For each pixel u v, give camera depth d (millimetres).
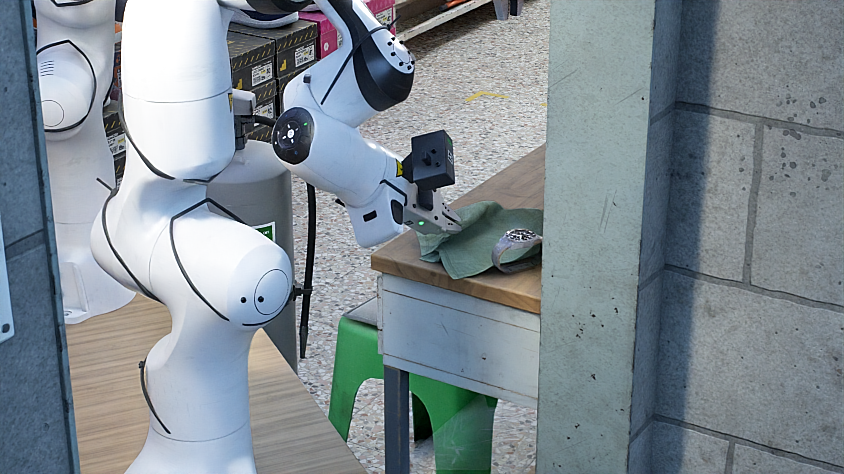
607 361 1891
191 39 1514
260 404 2036
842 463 1867
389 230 1958
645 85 1733
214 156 1569
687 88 1803
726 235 1842
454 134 4764
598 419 1929
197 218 1619
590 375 1912
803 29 1704
